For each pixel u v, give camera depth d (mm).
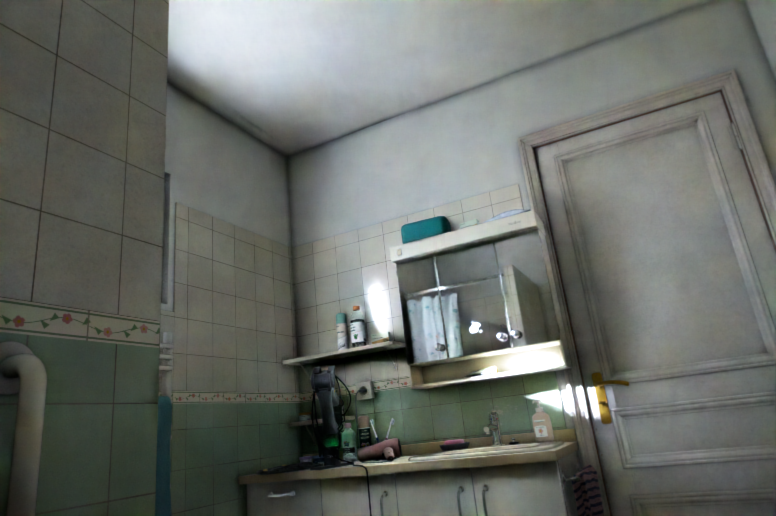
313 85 2710
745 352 2070
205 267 2498
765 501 1937
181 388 2215
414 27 2393
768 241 2114
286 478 2256
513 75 2786
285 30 2328
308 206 3191
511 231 2383
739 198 2193
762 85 2253
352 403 2750
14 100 878
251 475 2340
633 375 2214
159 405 1986
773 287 2071
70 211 921
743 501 1965
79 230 927
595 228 2430
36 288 839
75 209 930
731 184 2218
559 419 2295
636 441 2163
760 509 1940
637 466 2129
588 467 2035
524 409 2368
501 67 2730
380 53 2534
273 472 2274
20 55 905
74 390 855
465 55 2612
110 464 880
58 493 798
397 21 2347
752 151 2198
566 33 2536
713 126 2301
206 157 2692
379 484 2108
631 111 2456
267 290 2868
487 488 1920
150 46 1183
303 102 2838
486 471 1939
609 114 2491
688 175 2308
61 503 799
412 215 2851
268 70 2566
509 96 2768
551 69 2698
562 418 2290
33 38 934
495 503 1900
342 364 2829
